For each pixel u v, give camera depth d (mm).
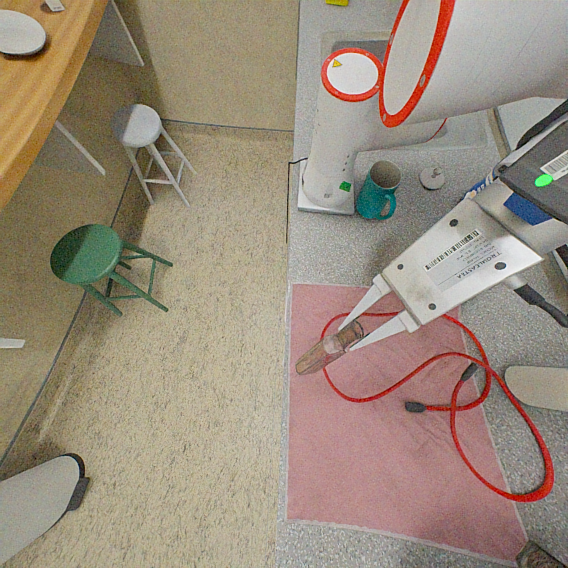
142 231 1586
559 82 189
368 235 532
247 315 1391
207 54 1445
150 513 1076
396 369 429
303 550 344
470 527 360
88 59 1356
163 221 1618
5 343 797
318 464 377
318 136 429
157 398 1228
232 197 1703
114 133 1265
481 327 461
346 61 379
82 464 1130
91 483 1115
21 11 978
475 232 181
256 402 1226
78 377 1265
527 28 160
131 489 1104
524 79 182
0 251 996
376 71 370
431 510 363
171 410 1209
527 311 474
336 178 482
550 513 373
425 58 165
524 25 159
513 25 157
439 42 154
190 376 1267
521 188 120
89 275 983
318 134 426
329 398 410
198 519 1067
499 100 196
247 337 1345
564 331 463
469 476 379
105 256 1016
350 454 382
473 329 460
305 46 779
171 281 1461
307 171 518
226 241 1570
